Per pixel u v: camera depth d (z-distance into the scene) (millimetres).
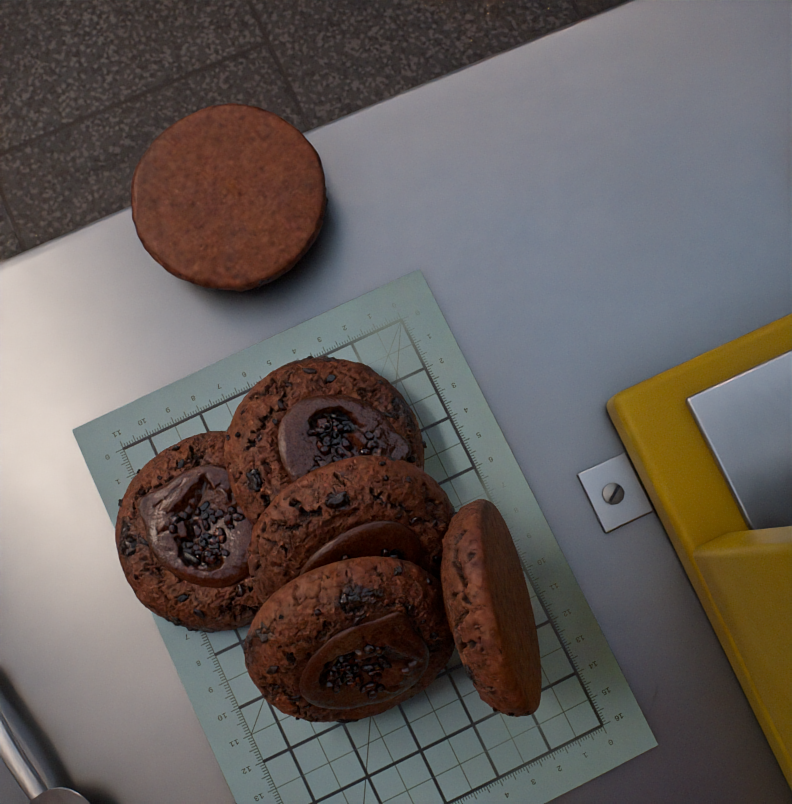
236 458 405
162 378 450
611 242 464
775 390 426
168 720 426
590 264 462
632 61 479
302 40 1296
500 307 458
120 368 450
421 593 377
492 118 473
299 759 421
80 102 1277
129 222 462
